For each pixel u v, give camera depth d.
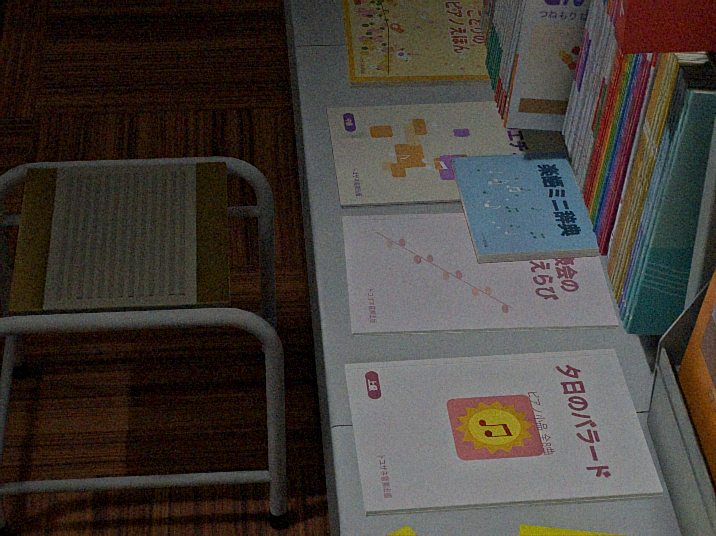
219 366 2.451
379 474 1.738
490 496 1.714
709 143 1.683
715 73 1.636
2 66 3.107
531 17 2.050
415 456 1.760
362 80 2.349
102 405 2.382
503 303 1.965
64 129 2.942
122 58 3.134
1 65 3.110
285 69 3.109
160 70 3.102
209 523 2.205
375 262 2.025
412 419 1.805
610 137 1.924
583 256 2.037
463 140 2.237
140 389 2.410
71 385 2.415
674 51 1.614
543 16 2.050
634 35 1.600
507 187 2.131
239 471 2.153
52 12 3.268
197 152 2.890
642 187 1.795
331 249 2.058
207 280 2.024
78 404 2.383
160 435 2.335
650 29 1.597
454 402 1.827
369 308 1.955
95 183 2.184
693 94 1.647
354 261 2.026
